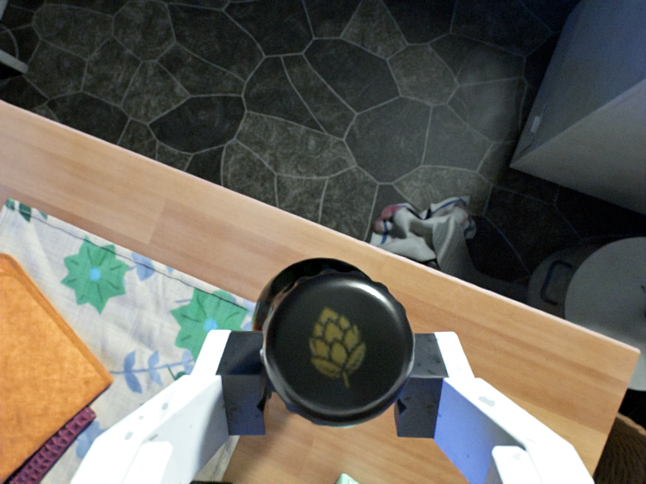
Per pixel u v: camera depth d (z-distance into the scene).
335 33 1.254
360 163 1.230
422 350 0.095
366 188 1.226
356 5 1.251
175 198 0.361
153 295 0.358
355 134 1.236
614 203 1.120
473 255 1.187
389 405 0.075
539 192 1.176
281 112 1.261
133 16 1.323
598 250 0.904
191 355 0.353
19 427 0.336
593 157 0.897
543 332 0.326
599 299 0.886
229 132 1.275
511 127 1.191
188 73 1.296
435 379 0.088
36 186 0.375
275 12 1.276
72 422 0.349
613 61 0.724
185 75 1.297
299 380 0.073
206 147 1.280
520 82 1.194
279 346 0.074
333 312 0.075
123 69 1.318
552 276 1.023
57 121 1.334
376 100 1.233
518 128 1.189
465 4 1.219
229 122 1.276
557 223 1.168
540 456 0.069
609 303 0.883
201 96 1.289
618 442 1.024
